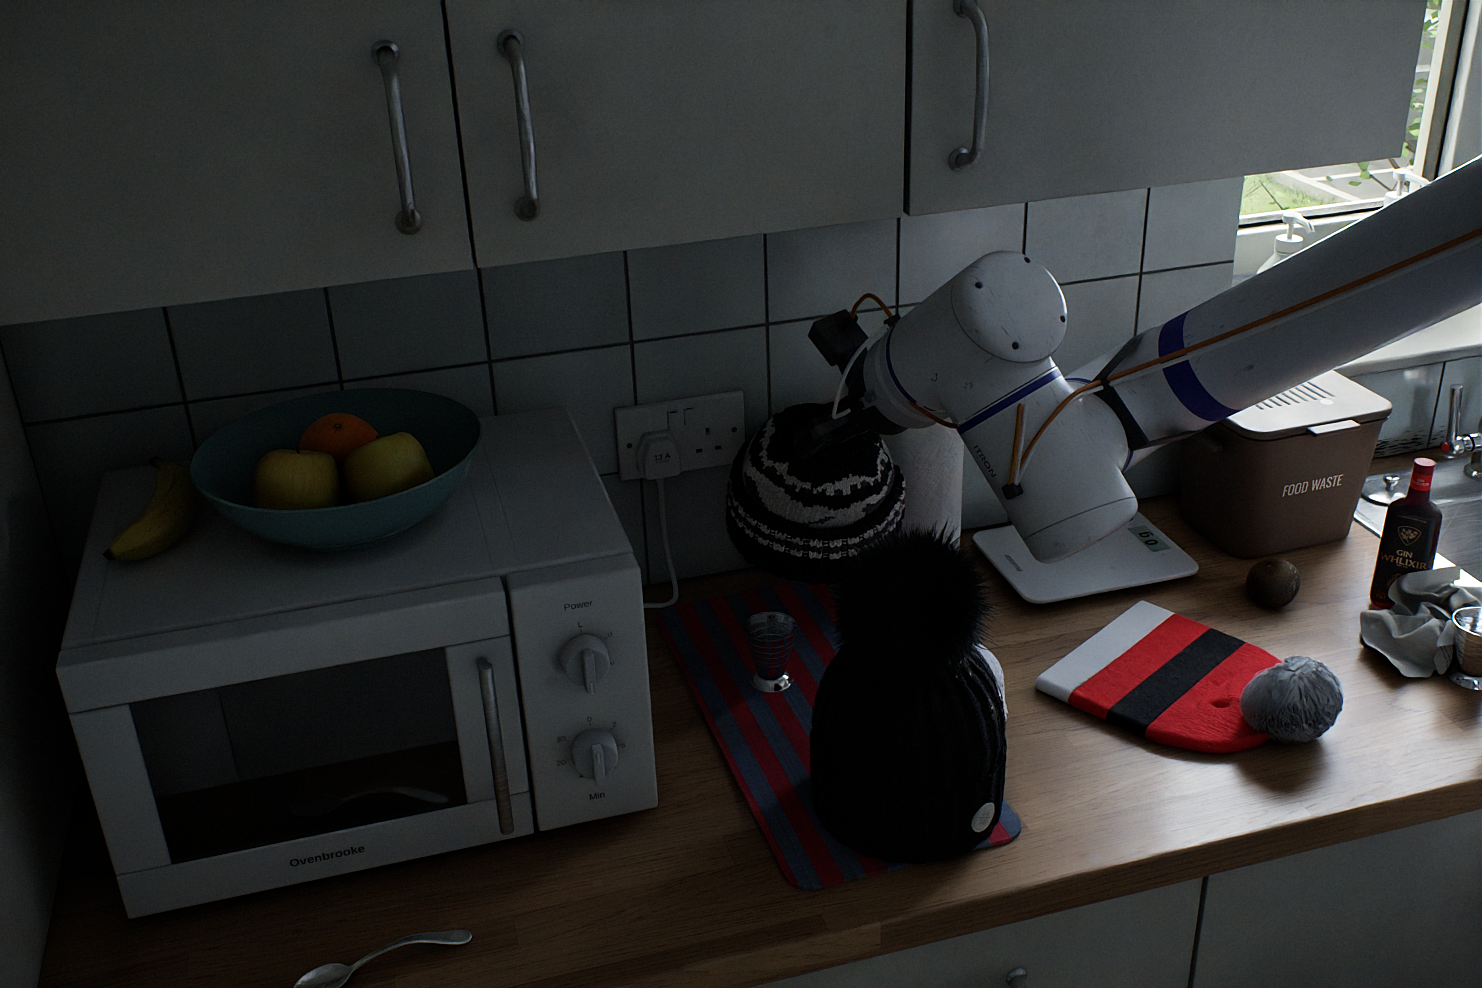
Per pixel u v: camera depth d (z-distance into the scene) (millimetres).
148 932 1231
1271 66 1288
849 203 1232
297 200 1106
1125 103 1264
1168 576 1655
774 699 1491
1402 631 1532
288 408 1360
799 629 1607
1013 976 1310
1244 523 1688
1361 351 1145
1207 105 1287
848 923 1212
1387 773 1359
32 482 1436
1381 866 1395
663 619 1635
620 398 1594
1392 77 1327
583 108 1136
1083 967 1338
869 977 1266
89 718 1136
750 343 1609
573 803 1300
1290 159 1334
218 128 1069
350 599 1189
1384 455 1936
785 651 1483
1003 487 1209
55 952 1214
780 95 1176
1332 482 1690
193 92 1054
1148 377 1258
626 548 1244
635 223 1188
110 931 1234
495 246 1164
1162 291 1730
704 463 1648
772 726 1450
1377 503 1820
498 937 1211
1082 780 1366
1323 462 1670
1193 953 1382
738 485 1534
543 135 1137
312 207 1112
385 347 1497
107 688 1129
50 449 1447
